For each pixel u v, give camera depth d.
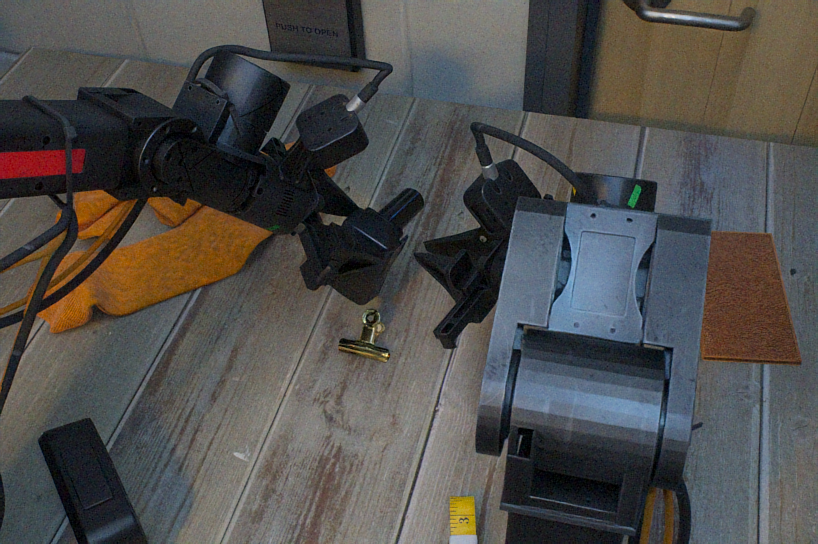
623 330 0.418
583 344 0.397
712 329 0.895
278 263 0.994
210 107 0.689
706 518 0.770
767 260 0.952
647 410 0.374
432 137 1.126
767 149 1.079
